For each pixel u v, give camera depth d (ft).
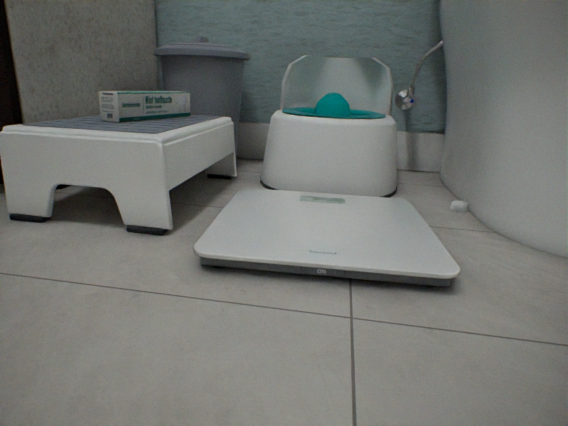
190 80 2.893
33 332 1.107
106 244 1.705
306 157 2.457
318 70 3.156
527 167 1.812
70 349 1.044
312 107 3.124
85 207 2.169
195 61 2.841
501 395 0.949
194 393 0.916
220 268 1.531
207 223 2.006
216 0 3.399
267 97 3.573
